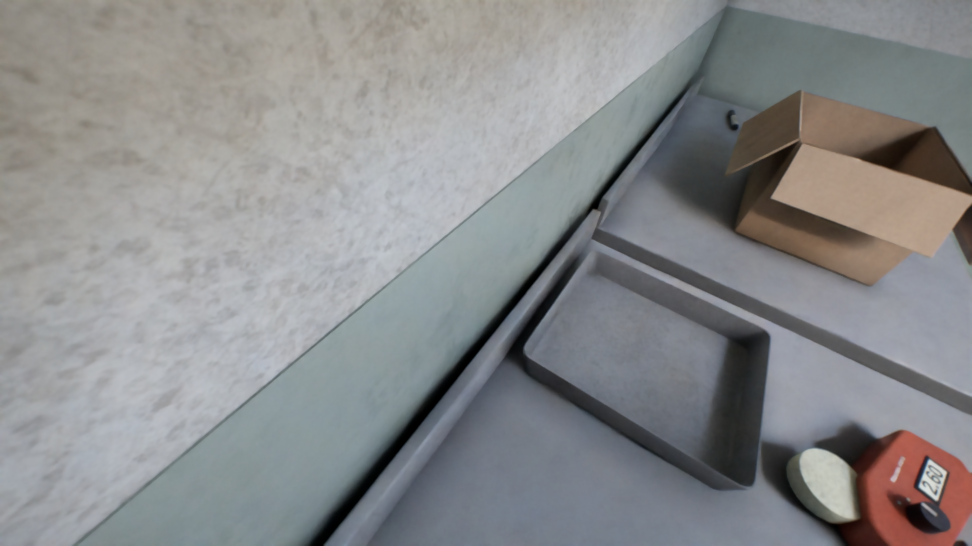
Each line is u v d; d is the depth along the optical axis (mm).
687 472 398
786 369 508
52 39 74
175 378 133
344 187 161
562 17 259
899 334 572
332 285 183
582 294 570
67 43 76
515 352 491
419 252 240
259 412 177
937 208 525
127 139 92
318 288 175
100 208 93
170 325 123
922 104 1022
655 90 718
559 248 620
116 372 114
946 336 577
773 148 623
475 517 357
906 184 537
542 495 375
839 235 627
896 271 683
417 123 182
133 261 105
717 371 493
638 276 563
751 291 611
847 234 620
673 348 513
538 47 250
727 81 1246
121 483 133
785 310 588
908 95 1028
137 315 112
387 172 180
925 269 696
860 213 561
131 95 88
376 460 342
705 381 481
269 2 104
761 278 636
